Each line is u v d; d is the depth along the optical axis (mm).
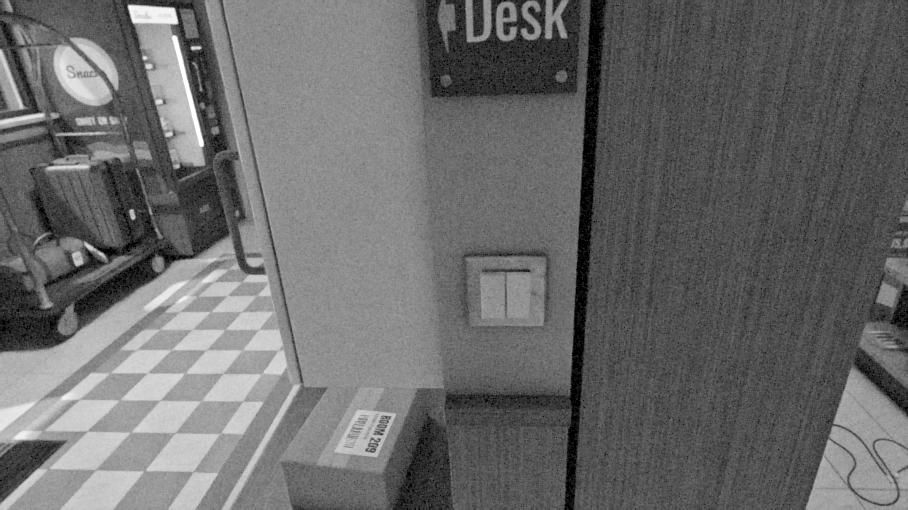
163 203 3658
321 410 899
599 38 457
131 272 3695
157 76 3846
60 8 3161
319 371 623
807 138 463
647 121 465
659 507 662
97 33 3208
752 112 457
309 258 561
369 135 501
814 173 476
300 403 1081
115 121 3433
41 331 2966
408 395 928
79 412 2292
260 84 487
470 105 464
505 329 559
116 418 2245
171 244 3791
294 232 549
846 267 512
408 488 867
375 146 505
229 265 3744
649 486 648
